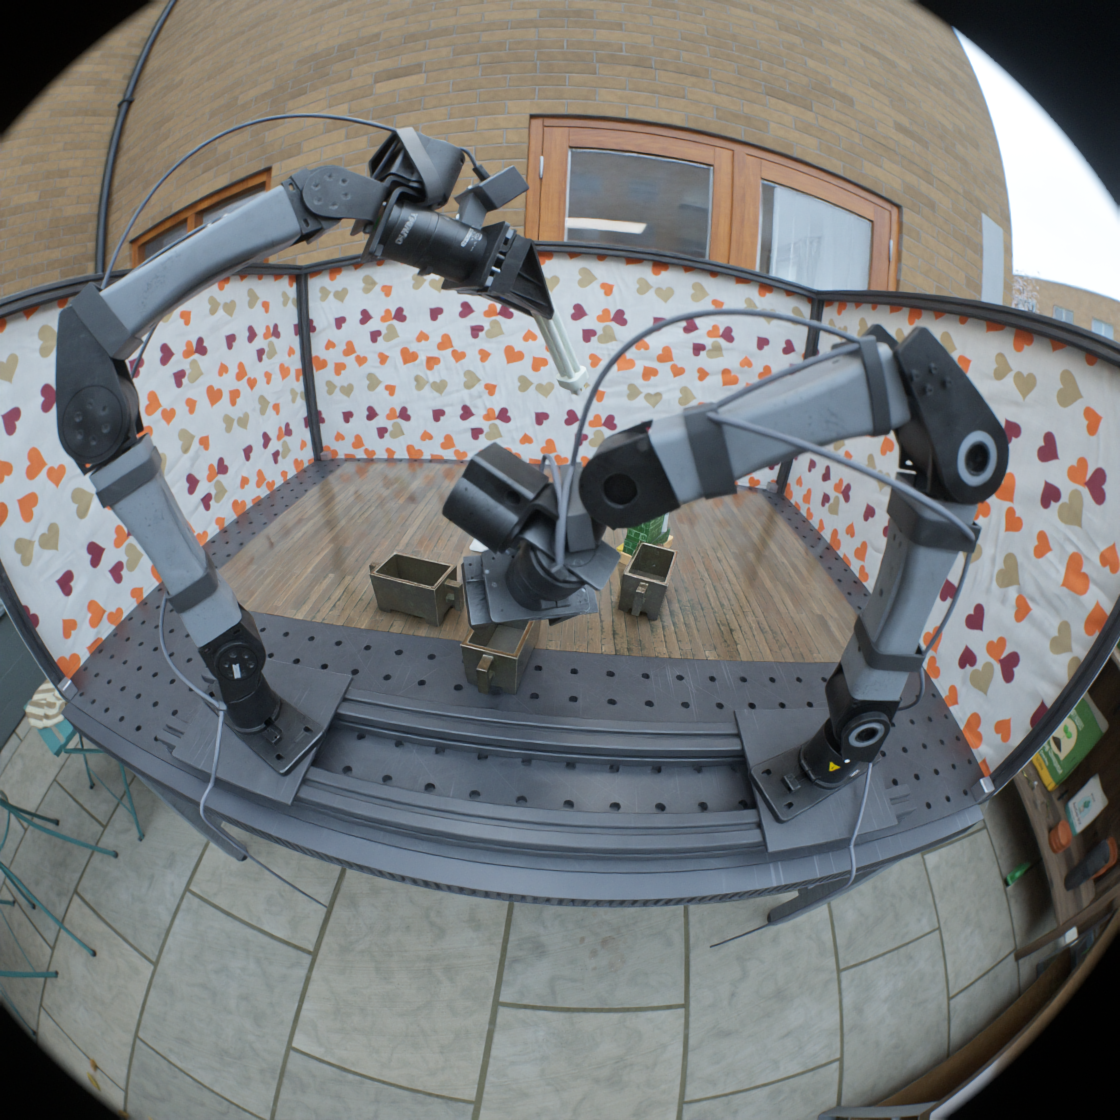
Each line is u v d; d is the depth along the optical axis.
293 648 0.586
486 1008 0.610
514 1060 0.487
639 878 0.341
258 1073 0.292
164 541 0.258
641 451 0.255
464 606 0.695
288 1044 0.409
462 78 0.819
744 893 0.330
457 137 1.000
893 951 0.539
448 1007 0.602
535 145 1.028
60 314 0.116
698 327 1.009
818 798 0.343
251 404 0.938
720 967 0.668
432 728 0.447
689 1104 0.328
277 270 0.839
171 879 0.694
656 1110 0.330
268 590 0.702
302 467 1.250
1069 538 0.241
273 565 0.772
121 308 0.157
